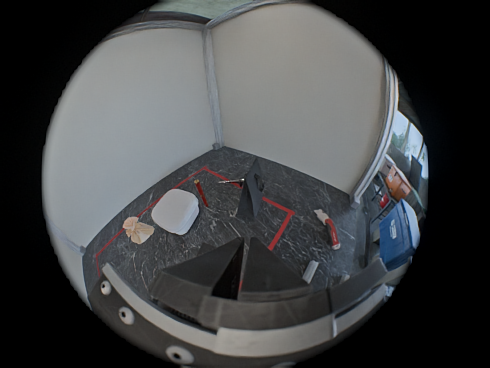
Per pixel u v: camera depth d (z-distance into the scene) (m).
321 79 0.194
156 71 0.246
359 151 0.231
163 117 0.408
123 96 0.203
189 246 0.272
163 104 0.374
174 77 0.330
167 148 0.500
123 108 0.233
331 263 0.173
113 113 0.204
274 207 0.357
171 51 0.216
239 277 0.065
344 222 0.253
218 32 0.210
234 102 0.505
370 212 0.871
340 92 0.175
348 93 0.153
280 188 0.421
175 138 0.512
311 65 0.178
